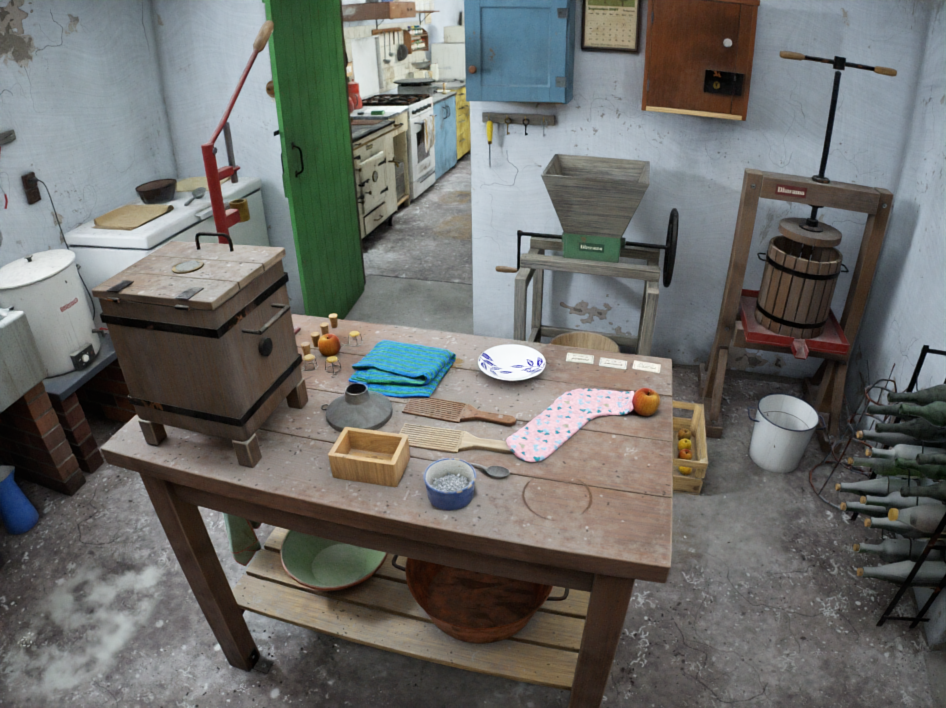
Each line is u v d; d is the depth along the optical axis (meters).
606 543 0.952
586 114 2.505
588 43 2.336
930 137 1.940
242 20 2.641
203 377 1.023
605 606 1.043
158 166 3.017
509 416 1.228
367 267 4.102
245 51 2.723
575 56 2.392
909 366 2.059
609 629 1.075
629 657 1.651
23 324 1.850
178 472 1.116
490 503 1.036
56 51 2.219
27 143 2.191
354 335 1.486
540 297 2.900
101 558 1.947
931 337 1.896
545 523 0.994
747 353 2.868
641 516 1.000
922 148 2.014
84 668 1.565
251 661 1.606
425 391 1.300
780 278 2.232
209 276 1.014
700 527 2.078
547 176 2.208
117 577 1.881
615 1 2.218
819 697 1.467
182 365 1.023
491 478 1.090
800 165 2.355
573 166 2.500
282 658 1.658
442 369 1.375
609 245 2.374
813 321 2.242
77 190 2.517
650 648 1.673
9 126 2.083
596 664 1.145
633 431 1.196
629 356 1.439
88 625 1.702
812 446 2.425
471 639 1.424
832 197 2.064
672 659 1.635
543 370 1.393
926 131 1.973
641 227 2.695
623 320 2.955
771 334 2.249
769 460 2.281
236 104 2.883
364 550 1.702
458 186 5.773
